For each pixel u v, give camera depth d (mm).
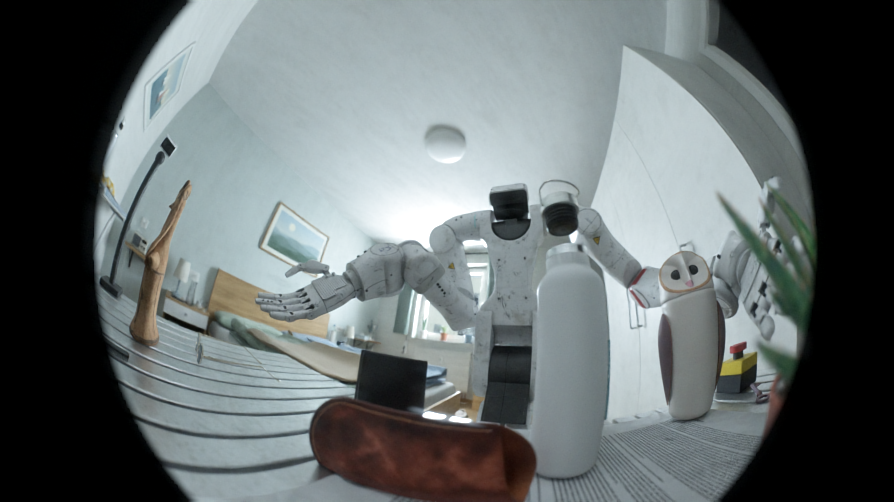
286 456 83
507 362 489
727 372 108
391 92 1346
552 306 181
